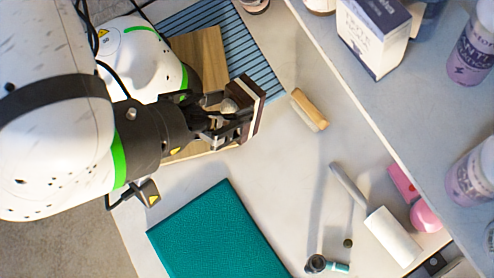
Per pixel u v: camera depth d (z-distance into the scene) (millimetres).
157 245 661
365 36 385
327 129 790
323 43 463
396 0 363
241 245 671
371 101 430
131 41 588
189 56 847
